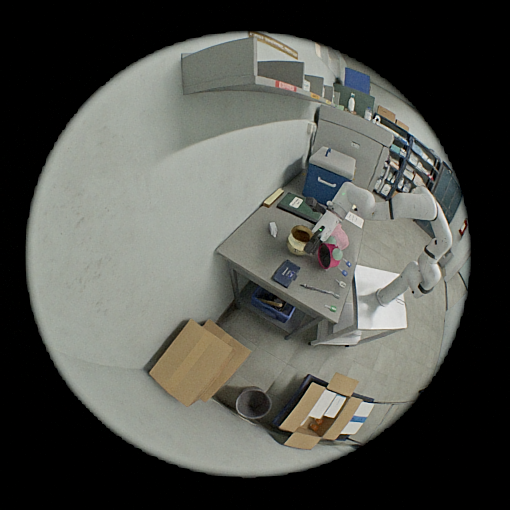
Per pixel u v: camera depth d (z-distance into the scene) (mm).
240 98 374
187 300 759
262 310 1186
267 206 905
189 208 500
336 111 751
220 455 250
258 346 1254
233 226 802
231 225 781
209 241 691
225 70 158
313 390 732
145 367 649
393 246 1897
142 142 251
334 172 752
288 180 1127
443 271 1519
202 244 659
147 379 571
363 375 981
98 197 229
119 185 264
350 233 810
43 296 128
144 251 419
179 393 507
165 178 365
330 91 456
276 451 395
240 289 1432
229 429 544
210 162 465
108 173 224
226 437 436
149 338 602
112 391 270
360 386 916
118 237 322
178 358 611
